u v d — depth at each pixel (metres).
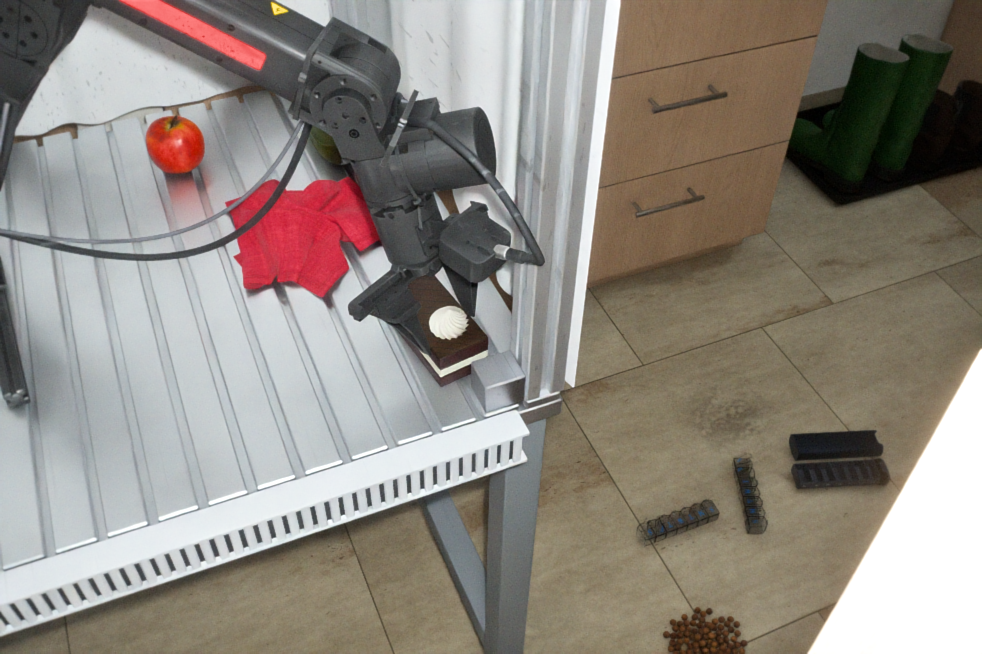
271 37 0.700
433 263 0.838
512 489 1.005
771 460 1.805
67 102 1.177
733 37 1.715
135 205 1.084
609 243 1.963
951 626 0.186
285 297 1.000
